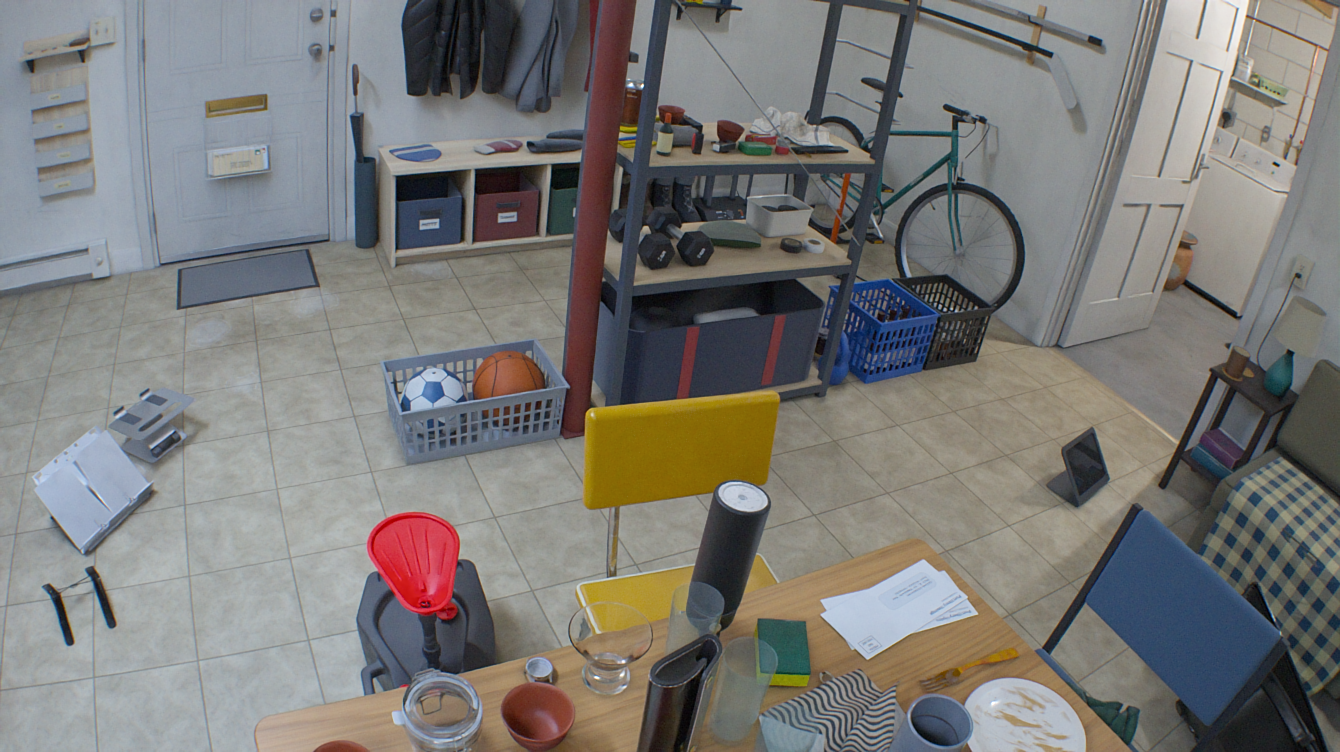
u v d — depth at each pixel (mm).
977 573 2468
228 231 3440
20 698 1437
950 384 3446
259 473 2339
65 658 1587
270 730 894
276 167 3416
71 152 2774
